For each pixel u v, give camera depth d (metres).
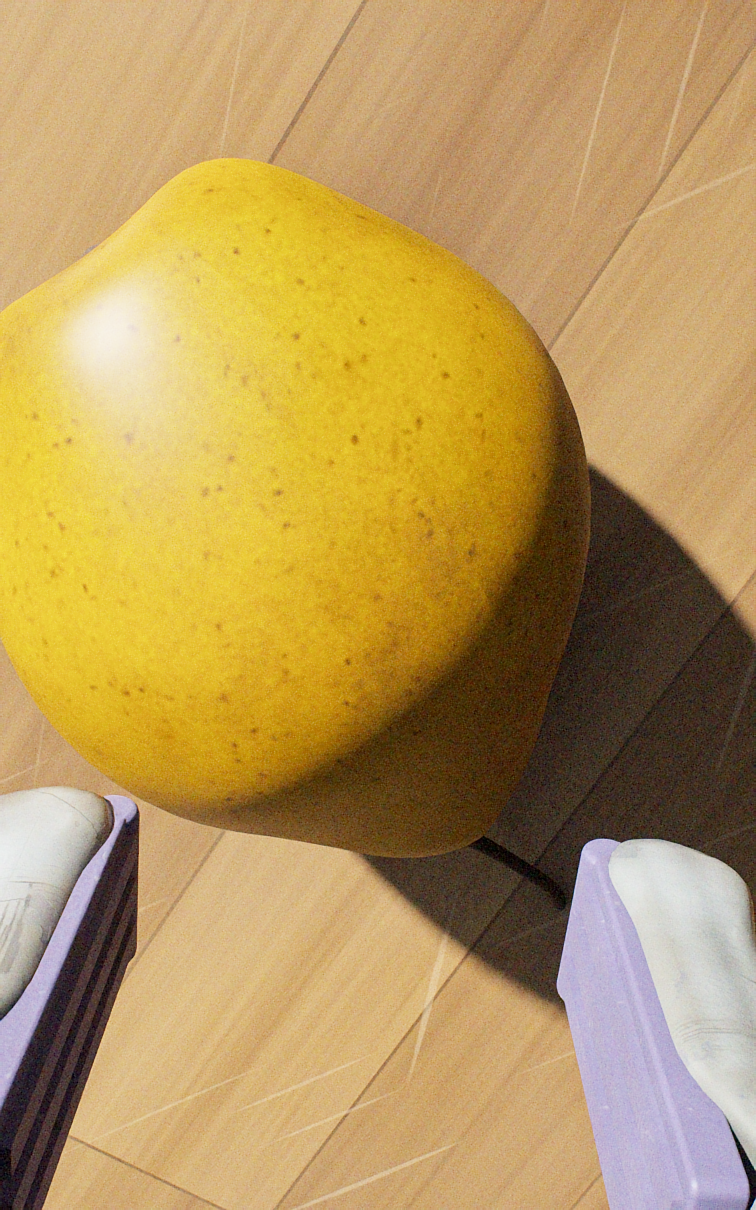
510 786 0.142
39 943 0.082
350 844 0.134
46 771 0.172
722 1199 0.070
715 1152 0.072
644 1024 0.082
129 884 0.100
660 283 0.156
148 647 0.104
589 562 0.167
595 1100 0.090
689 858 0.099
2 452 0.108
